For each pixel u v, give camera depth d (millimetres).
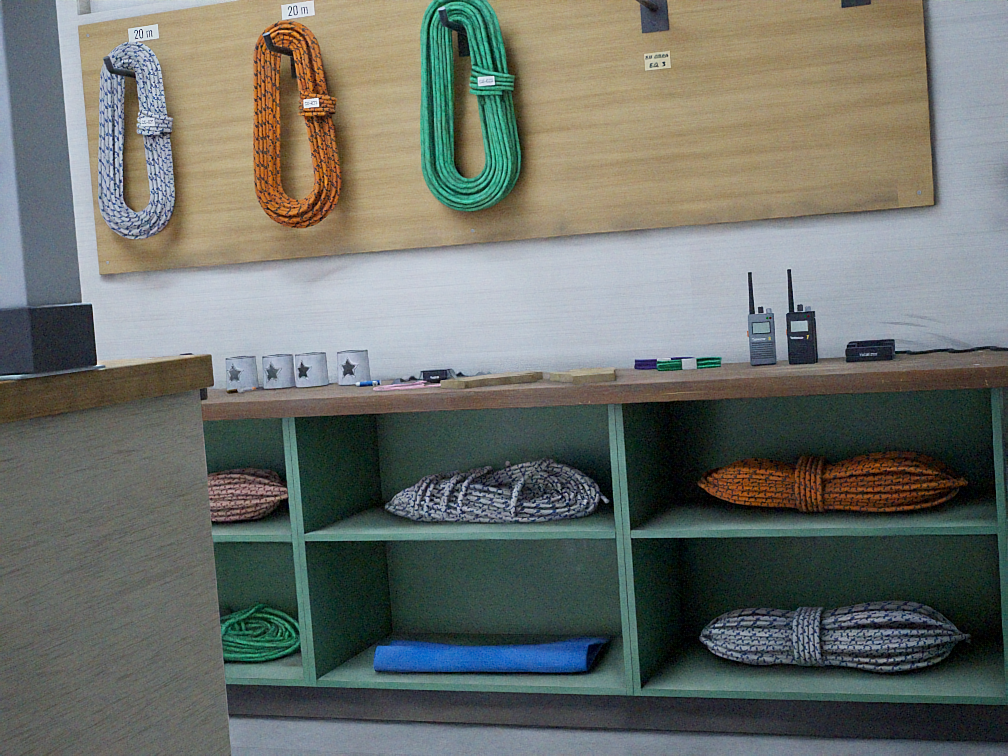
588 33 3351
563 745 2979
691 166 3297
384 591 3595
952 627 2949
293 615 3721
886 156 3153
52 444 1474
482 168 3465
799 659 3001
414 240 3538
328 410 3130
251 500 3386
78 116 3851
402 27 3502
